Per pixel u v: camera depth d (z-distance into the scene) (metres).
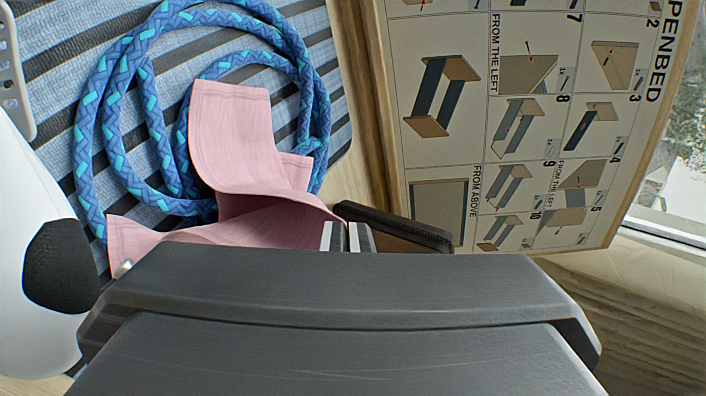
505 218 0.385
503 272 0.065
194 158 0.157
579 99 0.270
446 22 0.242
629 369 0.569
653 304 0.452
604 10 0.211
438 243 0.244
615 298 0.495
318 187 0.263
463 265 0.067
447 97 0.288
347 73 0.272
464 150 0.325
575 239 0.401
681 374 0.480
